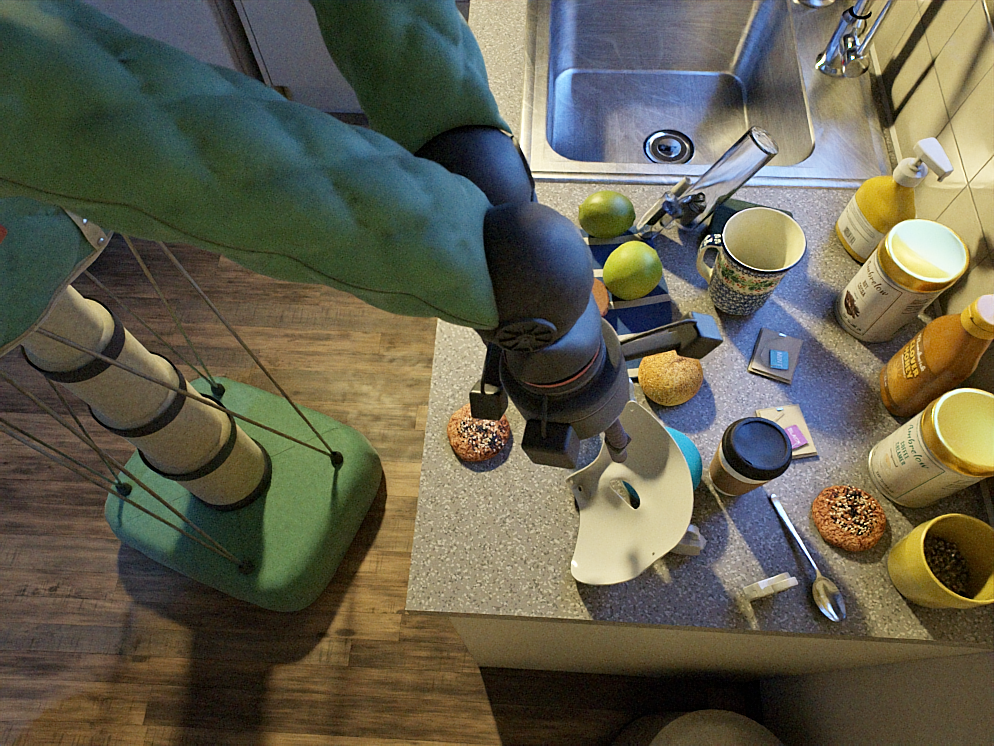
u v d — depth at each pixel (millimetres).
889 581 704
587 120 1217
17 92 218
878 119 973
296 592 1469
